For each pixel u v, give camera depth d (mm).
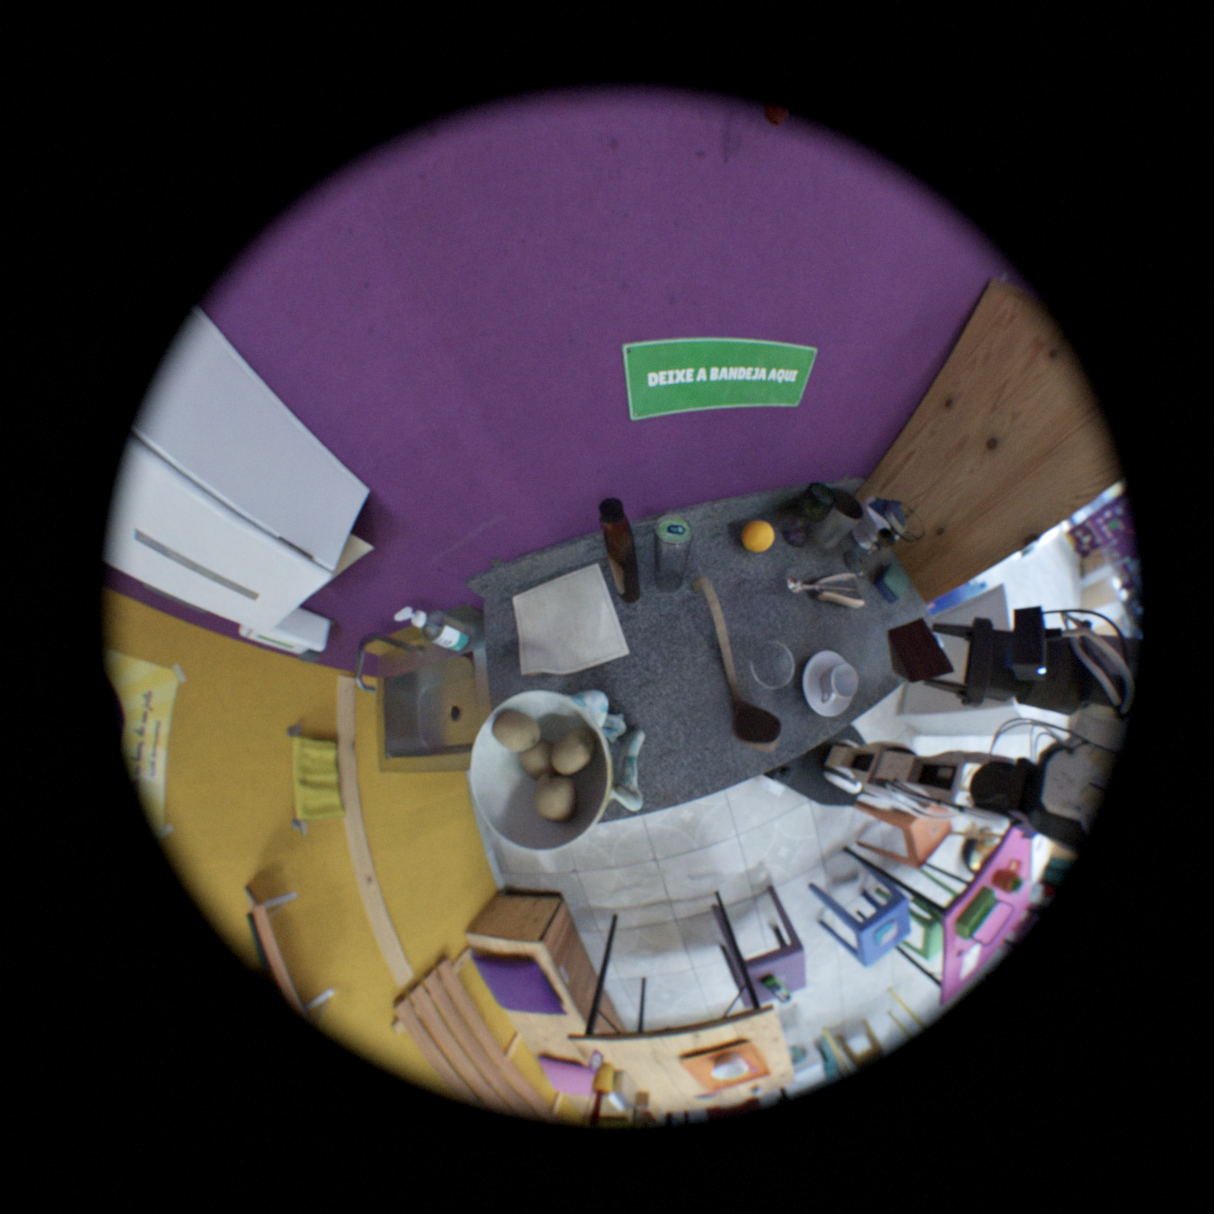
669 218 67
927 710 746
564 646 446
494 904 704
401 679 592
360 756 574
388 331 93
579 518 419
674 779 335
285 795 240
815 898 618
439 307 98
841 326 146
